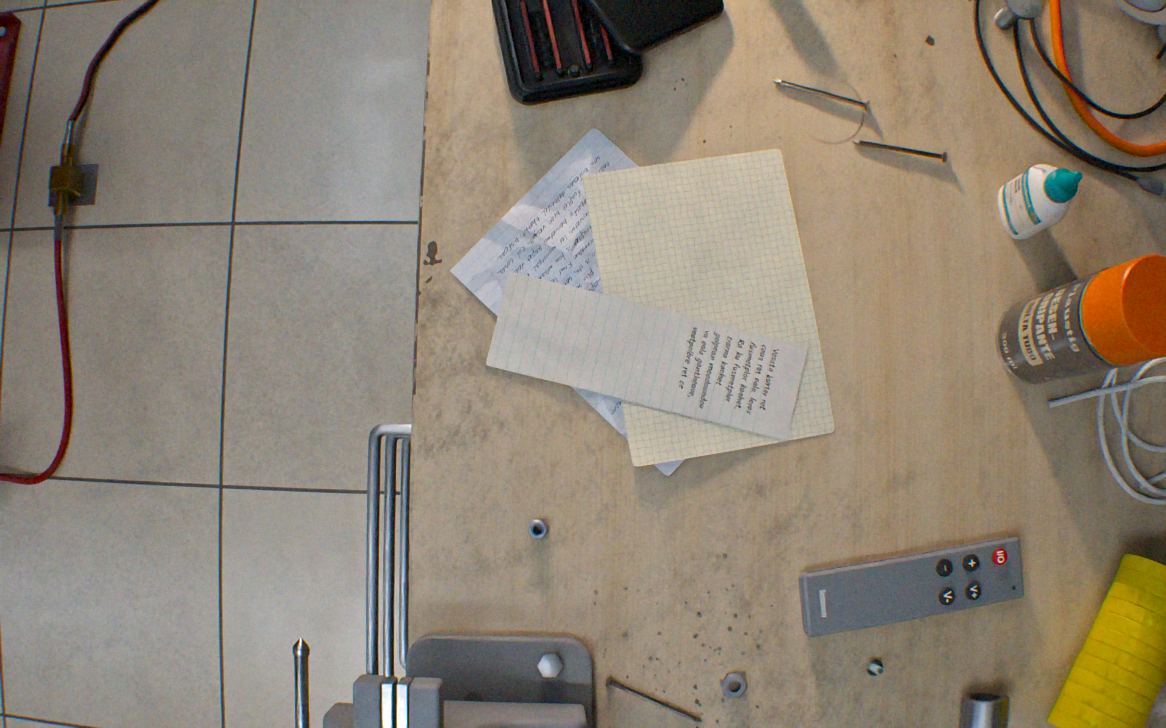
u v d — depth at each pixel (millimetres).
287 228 1678
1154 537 776
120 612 1630
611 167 792
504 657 752
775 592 771
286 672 1626
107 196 1680
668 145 795
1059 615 771
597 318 782
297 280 1672
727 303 785
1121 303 587
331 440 1654
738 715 764
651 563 772
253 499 1646
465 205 790
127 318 1665
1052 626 770
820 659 768
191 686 1622
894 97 800
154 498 1644
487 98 797
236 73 1698
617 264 786
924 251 791
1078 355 663
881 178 795
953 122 799
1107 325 607
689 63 800
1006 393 784
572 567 771
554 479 776
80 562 1635
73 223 1677
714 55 801
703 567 772
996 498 778
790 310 785
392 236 1679
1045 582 773
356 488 1649
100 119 1691
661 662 767
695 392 779
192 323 1666
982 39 805
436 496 774
